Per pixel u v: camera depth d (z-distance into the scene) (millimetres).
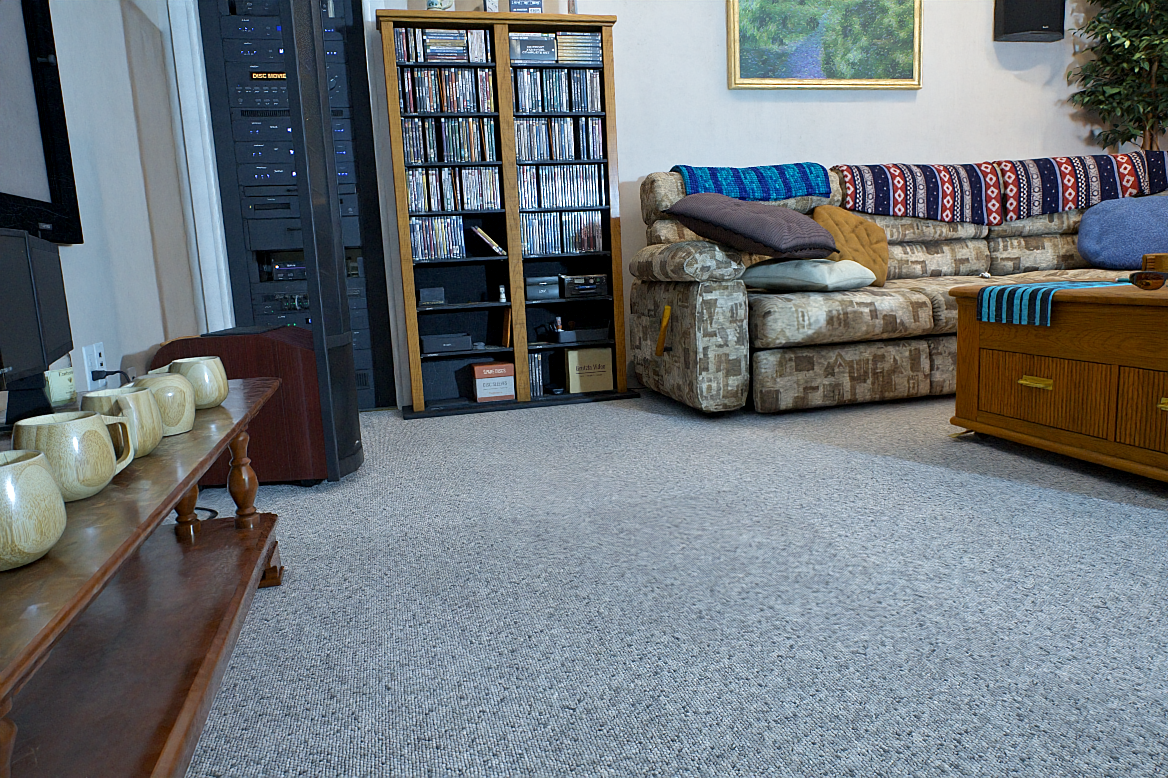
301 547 1761
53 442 764
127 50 2587
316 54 2141
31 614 522
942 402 3006
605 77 3265
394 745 1010
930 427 2607
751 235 2659
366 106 3323
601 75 3300
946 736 972
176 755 804
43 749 807
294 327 2427
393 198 3308
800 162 3760
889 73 3785
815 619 1296
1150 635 1191
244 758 999
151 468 914
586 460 2402
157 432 977
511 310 3309
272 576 1552
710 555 1594
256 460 2185
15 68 1711
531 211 3295
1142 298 1778
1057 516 1717
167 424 1093
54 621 513
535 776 935
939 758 931
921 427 2614
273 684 1176
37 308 1038
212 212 3148
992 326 2262
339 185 3336
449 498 2079
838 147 3798
